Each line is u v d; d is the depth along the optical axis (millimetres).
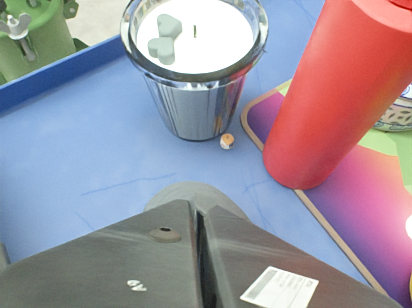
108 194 271
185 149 291
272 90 318
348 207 277
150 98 309
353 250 263
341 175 288
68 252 55
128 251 58
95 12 1446
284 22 357
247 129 299
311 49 180
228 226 79
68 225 259
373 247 265
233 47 227
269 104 311
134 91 310
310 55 181
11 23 866
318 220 271
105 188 272
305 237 268
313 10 367
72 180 273
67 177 274
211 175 283
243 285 51
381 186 287
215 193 157
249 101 315
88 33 1398
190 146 292
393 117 286
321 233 270
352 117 189
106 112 300
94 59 306
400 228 273
